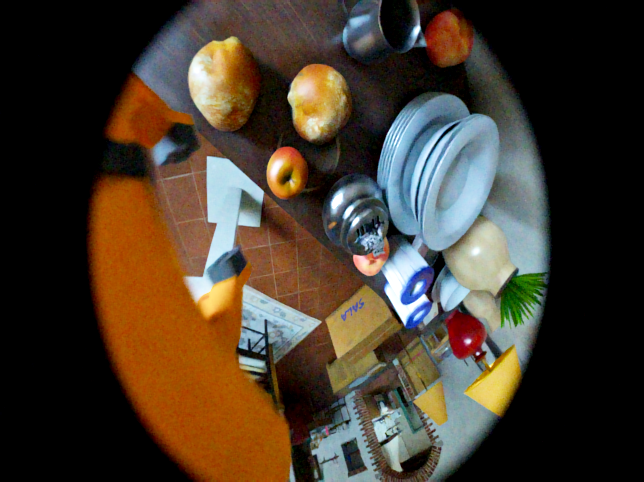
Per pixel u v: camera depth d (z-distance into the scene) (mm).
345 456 4326
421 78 287
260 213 1354
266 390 1409
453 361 3704
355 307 2172
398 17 170
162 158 67
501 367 629
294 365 2882
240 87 185
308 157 310
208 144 1012
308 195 348
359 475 3805
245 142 266
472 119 205
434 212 280
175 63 178
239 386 53
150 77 173
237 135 257
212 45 161
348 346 1983
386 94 289
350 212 277
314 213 372
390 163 307
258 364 1608
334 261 1877
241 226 1368
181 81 192
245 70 181
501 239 368
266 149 282
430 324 1048
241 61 174
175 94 197
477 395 696
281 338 2306
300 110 231
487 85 284
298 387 3546
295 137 287
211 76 165
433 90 305
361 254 309
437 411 1788
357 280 2166
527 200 348
